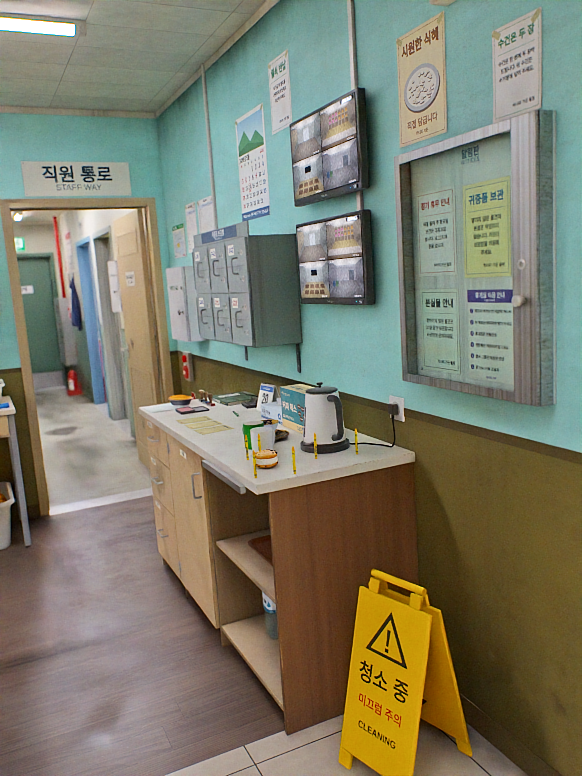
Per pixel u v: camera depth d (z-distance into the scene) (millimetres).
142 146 4660
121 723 2384
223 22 3133
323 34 2535
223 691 2531
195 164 4053
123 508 4701
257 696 2487
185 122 4120
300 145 2674
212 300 3346
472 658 2197
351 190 2378
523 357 1728
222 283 3183
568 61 1569
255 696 2488
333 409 2398
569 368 1683
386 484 2314
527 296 1689
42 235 10359
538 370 1695
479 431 2016
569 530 1749
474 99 1861
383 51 2210
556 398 1731
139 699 2516
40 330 10670
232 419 3087
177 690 2556
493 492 1998
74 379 9904
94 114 4497
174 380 4956
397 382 2388
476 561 2113
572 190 1606
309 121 2583
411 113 2114
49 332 10731
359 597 2114
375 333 2477
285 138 2931
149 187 4714
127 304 5535
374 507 2304
